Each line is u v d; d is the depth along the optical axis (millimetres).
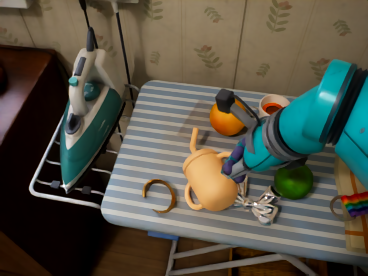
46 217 1006
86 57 671
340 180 653
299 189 571
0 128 749
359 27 702
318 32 730
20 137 820
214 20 756
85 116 682
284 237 594
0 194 770
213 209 586
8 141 751
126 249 1462
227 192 569
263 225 599
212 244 1465
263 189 648
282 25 734
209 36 793
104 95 717
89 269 1417
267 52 797
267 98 716
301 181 570
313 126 303
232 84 899
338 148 266
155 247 1464
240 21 746
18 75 843
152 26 800
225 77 884
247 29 758
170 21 780
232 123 667
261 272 1386
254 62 828
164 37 819
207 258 1431
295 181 569
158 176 670
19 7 777
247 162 430
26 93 807
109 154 1302
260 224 609
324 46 755
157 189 654
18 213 854
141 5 760
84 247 1354
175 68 892
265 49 792
